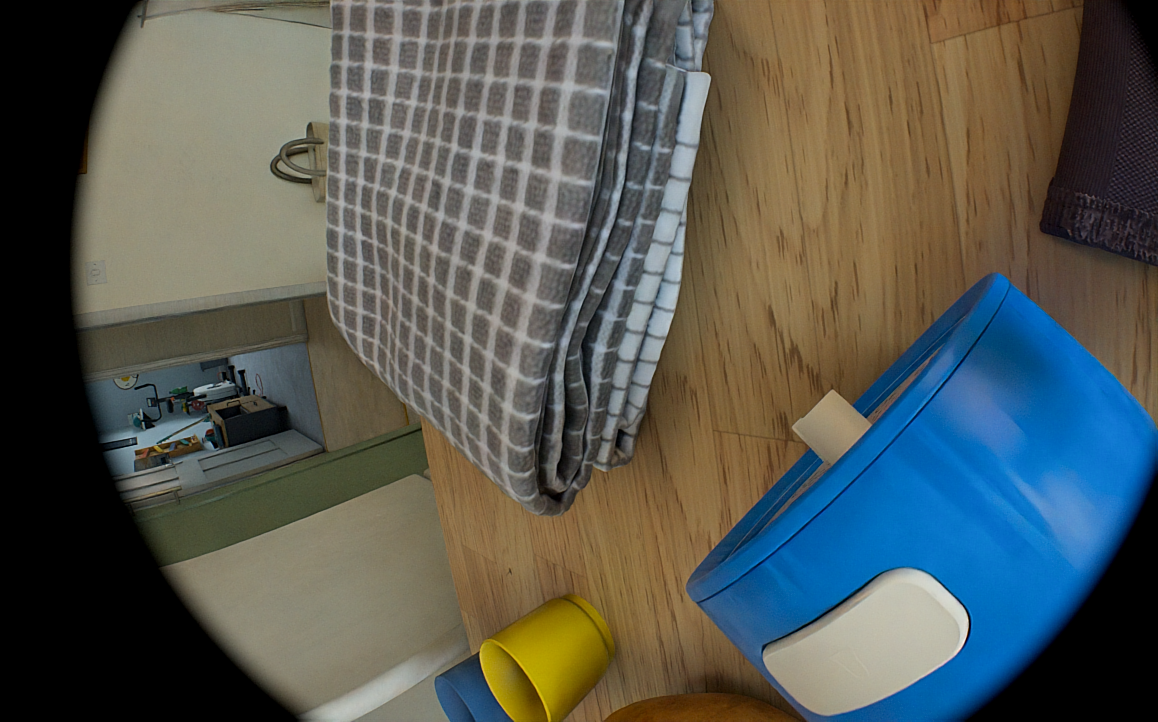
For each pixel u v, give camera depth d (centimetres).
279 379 421.2
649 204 14.4
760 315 16.0
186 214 174.6
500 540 28.0
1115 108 8.6
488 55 13.9
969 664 5.0
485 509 28.6
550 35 12.3
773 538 6.4
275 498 102.7
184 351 280.6
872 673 5.6
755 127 15.4
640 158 13.6
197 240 177.3
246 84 194.1
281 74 205.8
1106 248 9.0
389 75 17.1
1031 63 10.6
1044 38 10.3
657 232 15.4
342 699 30.4
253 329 314.8
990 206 11.6
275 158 201.0
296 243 207.4
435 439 31.6
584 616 22.5
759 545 6.5
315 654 42.5
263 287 195.5
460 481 30.2
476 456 15.5
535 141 12.7
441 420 16.8
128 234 157.4
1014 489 5.5
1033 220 11.0
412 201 16.4
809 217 14.6
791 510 6.3
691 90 14.1
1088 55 9.0
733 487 17.3
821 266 14.5
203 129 180.6
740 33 15.3
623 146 13.1
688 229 17.4
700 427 18.0
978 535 5.4
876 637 5.6
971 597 5.2
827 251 14.4
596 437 16.6
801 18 14.0
